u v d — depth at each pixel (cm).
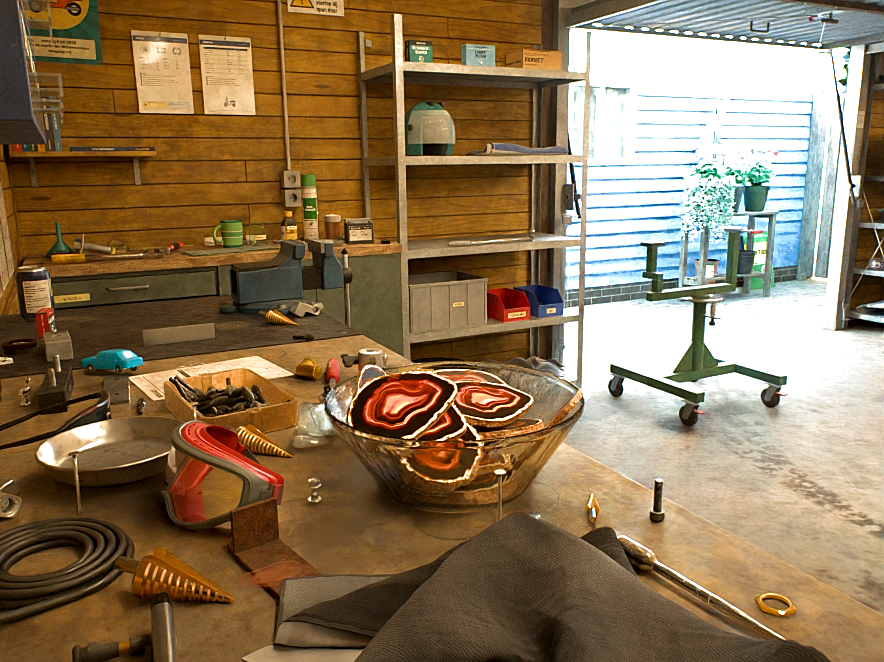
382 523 64.9
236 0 308.0
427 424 68.3
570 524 64.3
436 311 333.7
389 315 308.5
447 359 371.3
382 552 60.1
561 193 395.9
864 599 202.5
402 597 50.0
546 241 348.8
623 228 636.7
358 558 59.3
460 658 42.7
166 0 296.1
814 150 715.2
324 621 47.1
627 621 44.9
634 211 639.2
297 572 56.4
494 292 371.0
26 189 286.3
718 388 394.6
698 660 42.5
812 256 730.0
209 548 61.2
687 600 52.9
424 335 328.4
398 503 68.9
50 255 272.5
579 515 66.0
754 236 699.4
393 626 44.5
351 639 47.3
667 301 647.6
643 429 335.2
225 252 281.1
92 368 114.3
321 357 122.9
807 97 710.0
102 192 298.6
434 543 61.4
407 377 71.7
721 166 630.0
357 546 61.0
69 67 285.1
